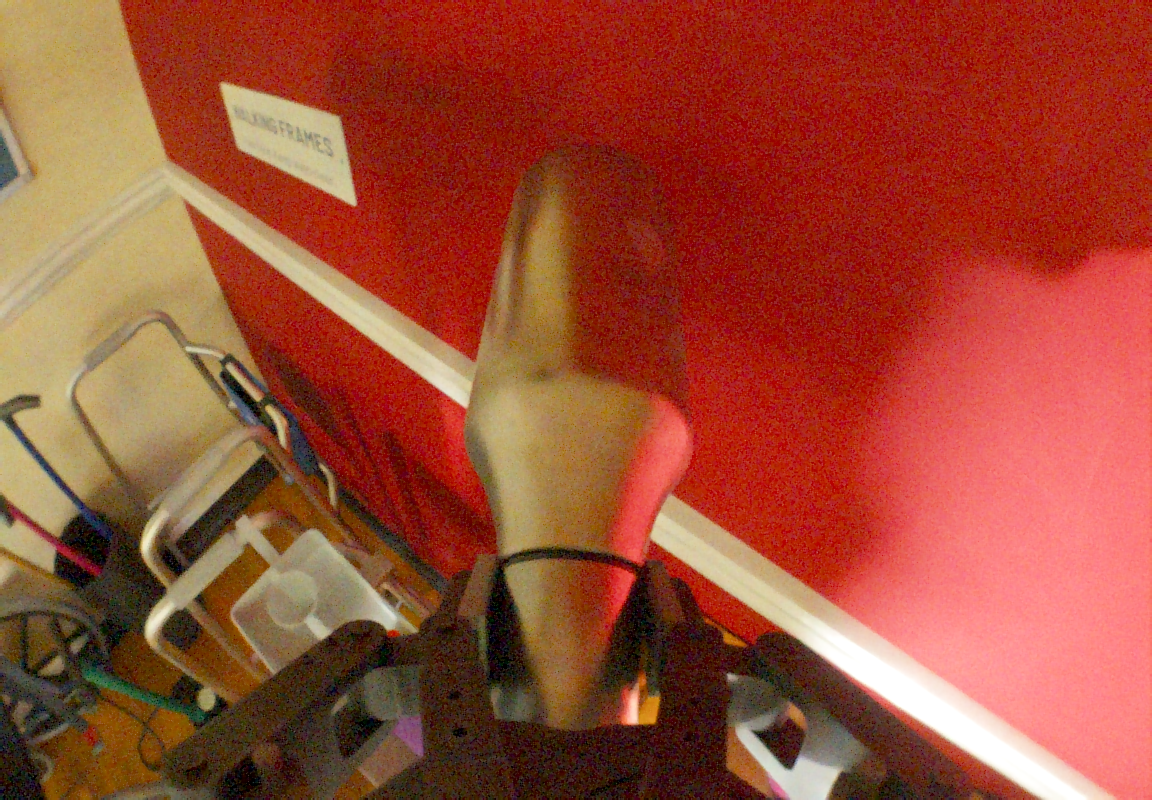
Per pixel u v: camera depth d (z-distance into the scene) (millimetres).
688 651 105
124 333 862
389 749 628
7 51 427
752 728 104
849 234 238
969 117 161
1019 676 322
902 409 279
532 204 195
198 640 1315
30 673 882
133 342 1001
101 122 679
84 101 623
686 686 86
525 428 143
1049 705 311
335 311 708
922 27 150
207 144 668
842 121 203
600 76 266
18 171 564
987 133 160
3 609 772
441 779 61
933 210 200
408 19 309
